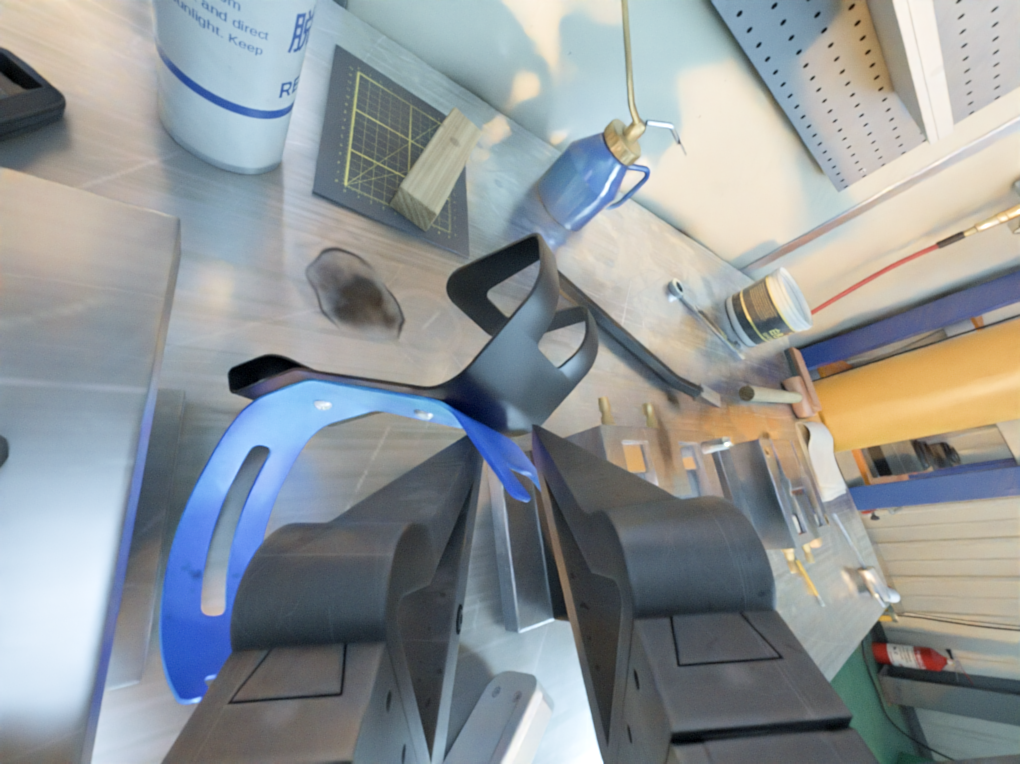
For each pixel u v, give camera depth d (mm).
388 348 281
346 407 182
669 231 726
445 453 102
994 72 513
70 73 217
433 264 335
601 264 520
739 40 433
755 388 654
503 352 112
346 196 300
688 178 661
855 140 585
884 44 437
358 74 354
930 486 1242
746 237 839
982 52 485
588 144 433
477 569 265
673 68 489
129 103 230
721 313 749
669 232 724
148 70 244
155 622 167
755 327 734
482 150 440
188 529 164
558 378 136
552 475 96
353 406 181
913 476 1947
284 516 208
